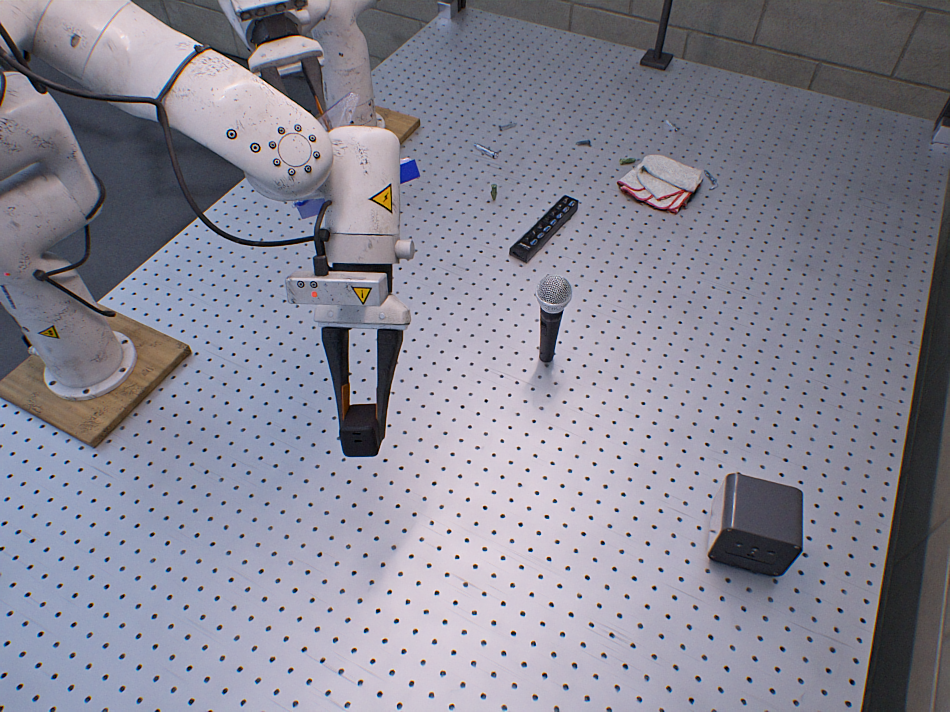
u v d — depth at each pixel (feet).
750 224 4.247
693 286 3.916
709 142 4.780
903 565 3.637
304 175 2.051
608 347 3.636
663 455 3.230
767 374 3.527
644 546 2.952
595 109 5.032
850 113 5.006
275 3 2.876
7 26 1.825
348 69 4.289
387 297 2.198
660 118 4.962
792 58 7.245
